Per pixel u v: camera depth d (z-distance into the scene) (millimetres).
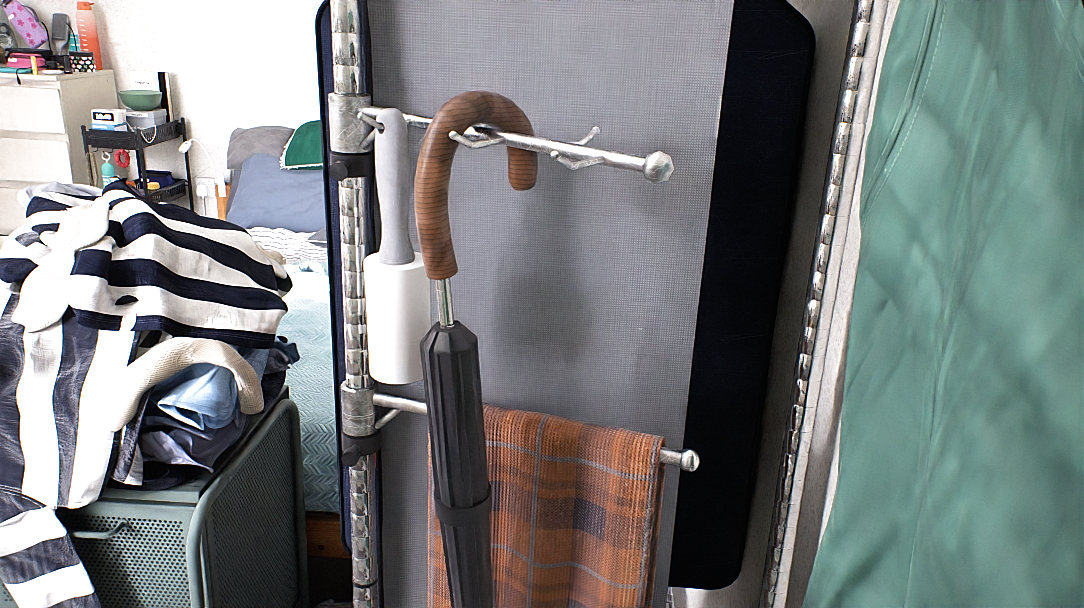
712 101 700
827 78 897
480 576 722
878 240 445
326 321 2505
